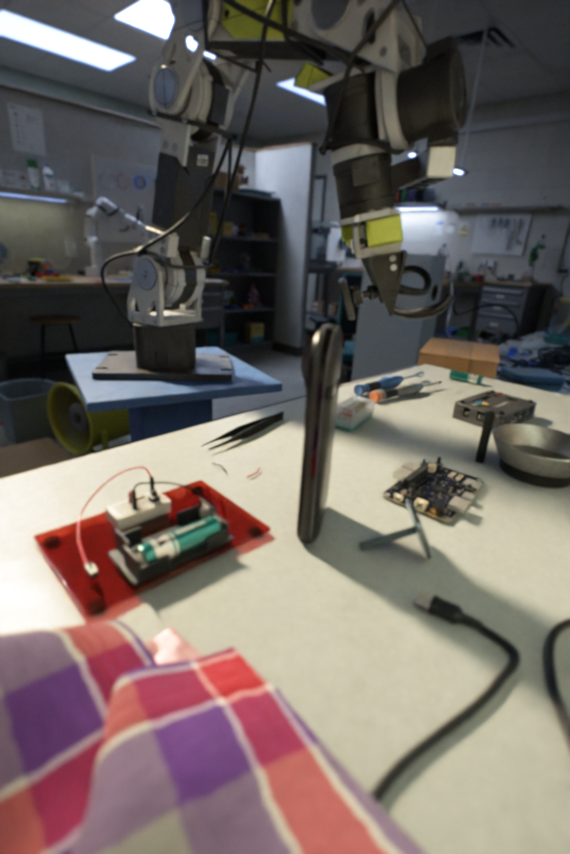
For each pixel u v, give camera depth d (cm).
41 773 14.9
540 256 507.2
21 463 182.1
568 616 24.5
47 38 410.7
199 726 16.1
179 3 44.6
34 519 30.1
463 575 27.2
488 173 524.9
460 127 38.5
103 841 12.3
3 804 13.7
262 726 16.9
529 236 510.3
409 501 28.2
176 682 18.1
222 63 51.4
